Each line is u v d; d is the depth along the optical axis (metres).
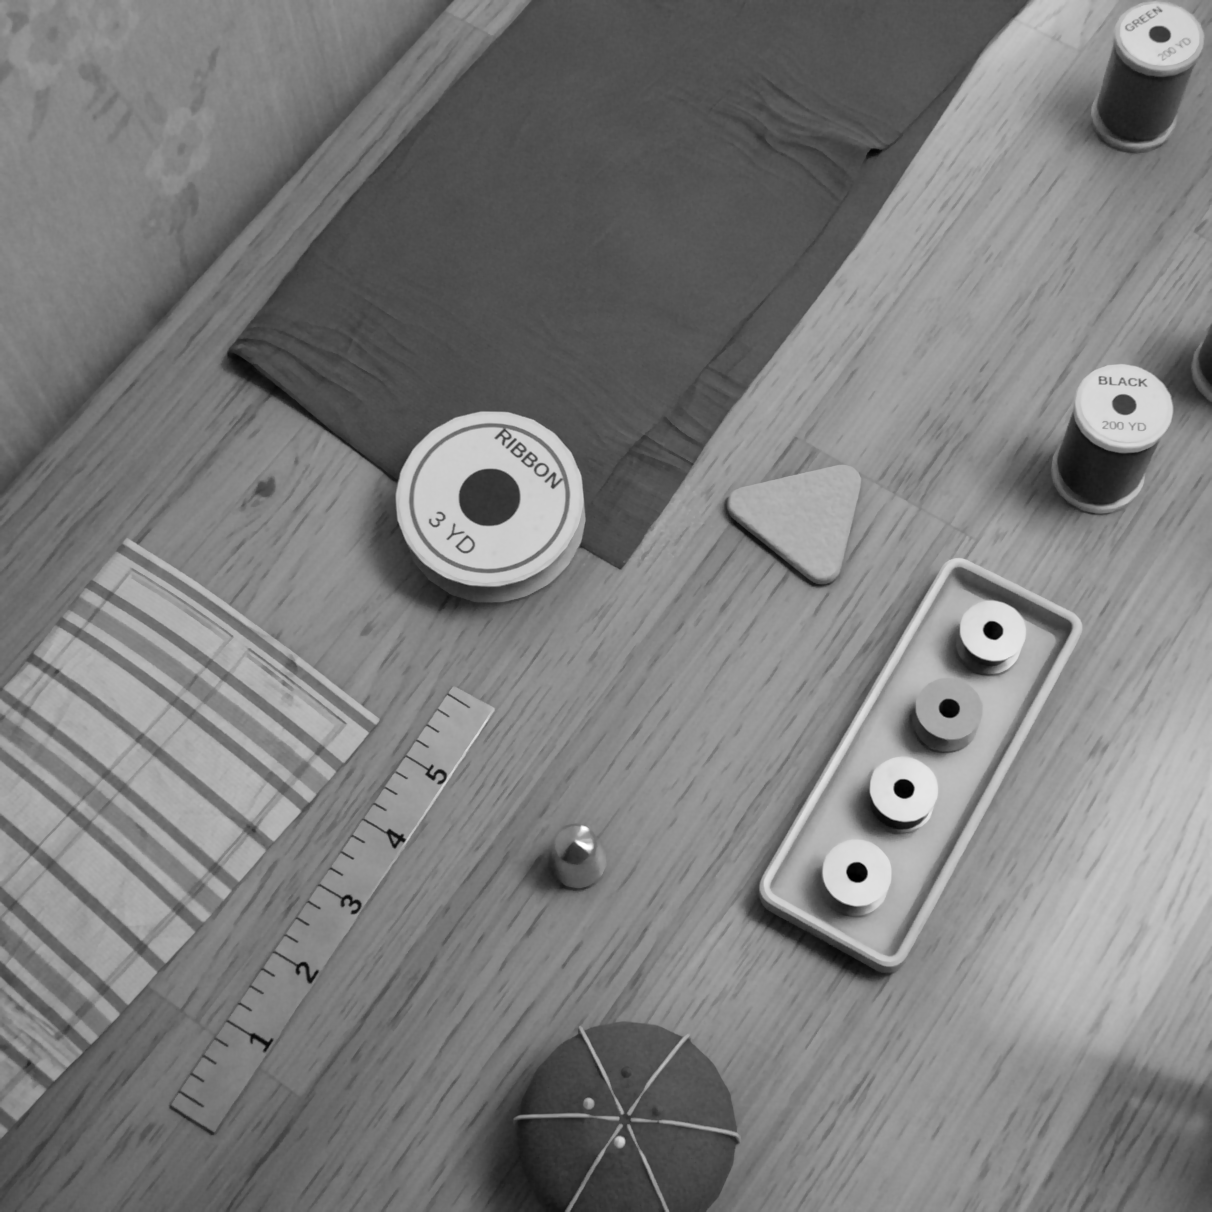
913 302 0.682
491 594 0.637
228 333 0.684
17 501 0.658
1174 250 0.689
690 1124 0.533
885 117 0.713
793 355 0.675
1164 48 0.669
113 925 0.595
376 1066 0.577
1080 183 0.701
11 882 0.602
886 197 0.700
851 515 0.643
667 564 0.642
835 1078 0.572
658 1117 0.524
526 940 0.591
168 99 0.678
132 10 0.636
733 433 0.662
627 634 0.632
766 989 0.583
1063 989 0.581
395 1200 0.560
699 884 0.597
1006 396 0.666
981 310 0.680
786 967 0.586
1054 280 0.685
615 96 0.720
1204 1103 0.566
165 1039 0.581
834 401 0.667
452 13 0.741
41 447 0.724
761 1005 0.581
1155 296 0.681
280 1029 0.580
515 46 0.721
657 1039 0.548
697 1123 0.535
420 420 0.665
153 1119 0.572
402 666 0.630
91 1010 0.584
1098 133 0.709
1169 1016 0.577
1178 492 0.649
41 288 0.673
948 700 0.605
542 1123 0.537
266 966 0.588
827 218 0.695
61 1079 0.577
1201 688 0.620
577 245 0.693
